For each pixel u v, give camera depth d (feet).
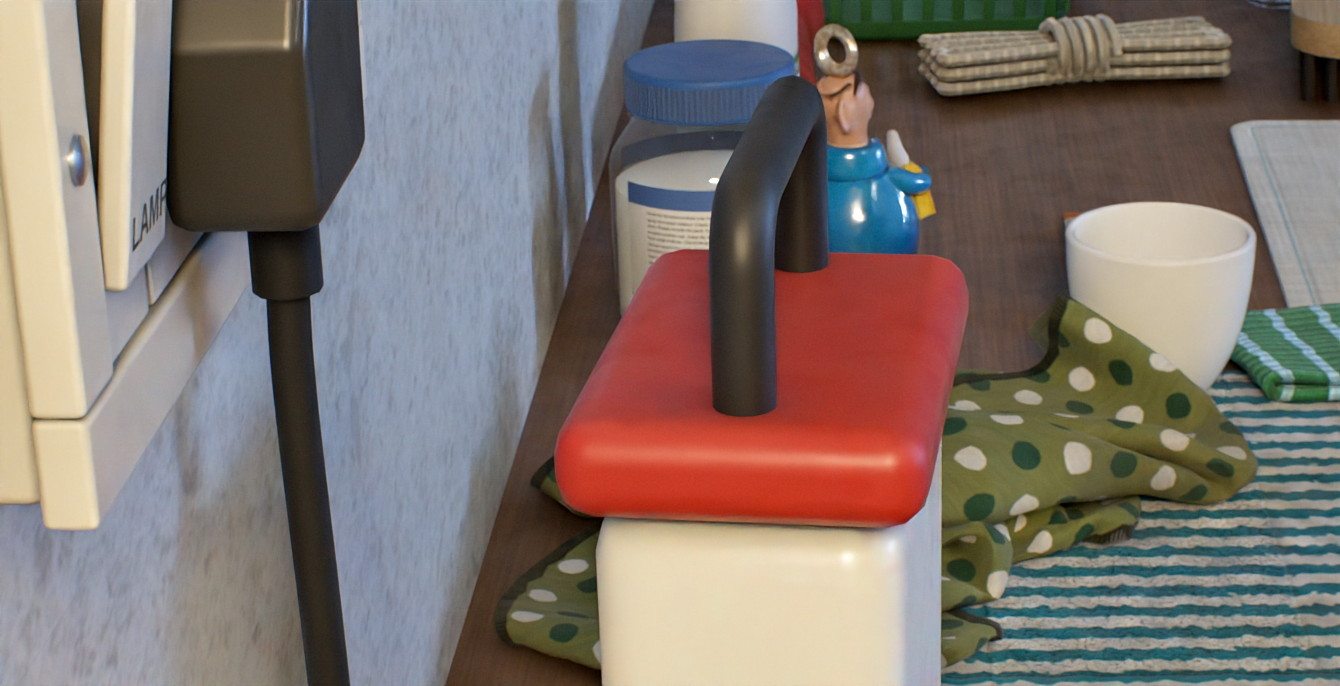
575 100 3.660
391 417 2.266
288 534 1.865
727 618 1.710
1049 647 2.527
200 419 1.625
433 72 2.492
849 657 1.707
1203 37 4.312
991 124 4.167
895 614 1.711
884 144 4.085
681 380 1.736
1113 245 3.142
